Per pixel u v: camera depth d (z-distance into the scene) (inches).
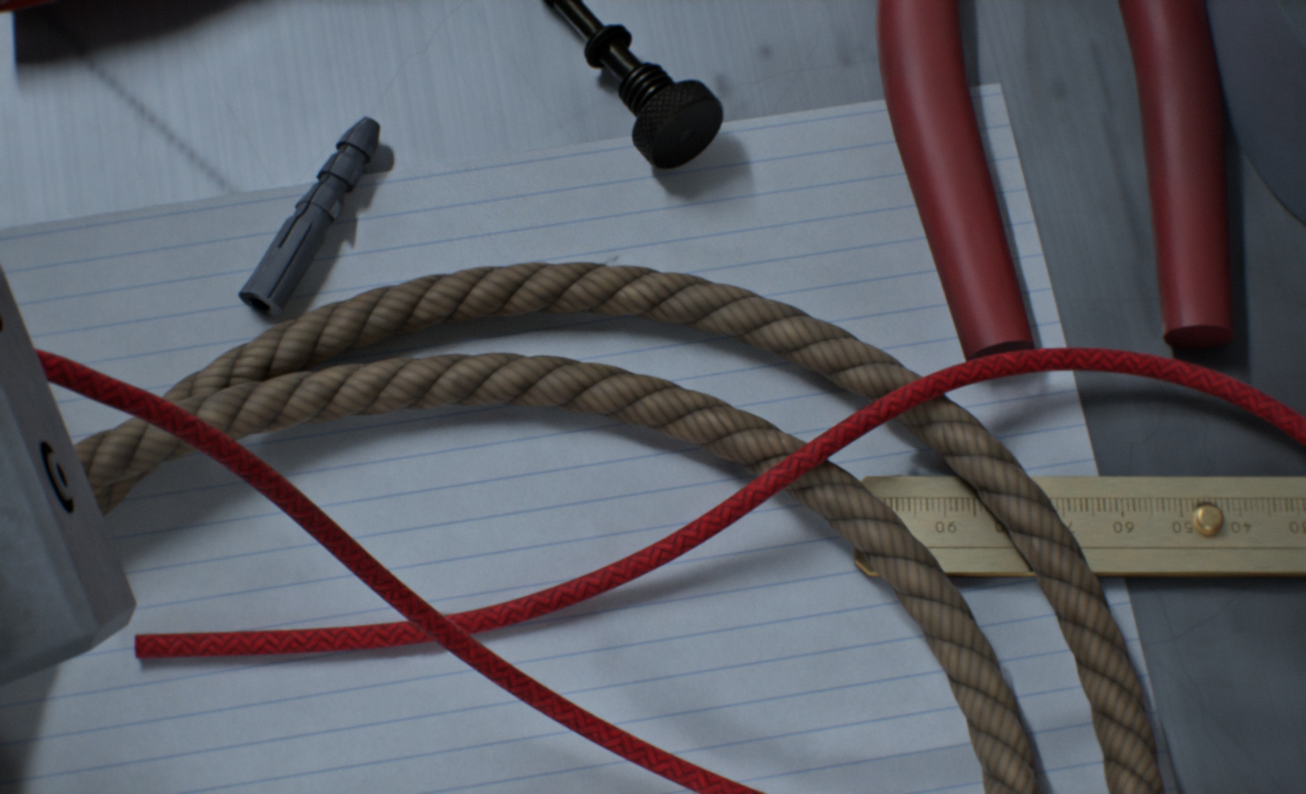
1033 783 19.92
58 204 21.89
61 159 22.03
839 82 22.42
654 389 21.02
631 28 22.55
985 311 21.29
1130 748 19.86
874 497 20.64
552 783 20.29
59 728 20.35
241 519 20.96
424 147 22.13
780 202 21.99
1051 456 21.28
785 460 20.59
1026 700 20.59
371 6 22.58
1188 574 20.87
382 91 22.30
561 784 20.29
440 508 21.02
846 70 22.46
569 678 20.57
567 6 22.33
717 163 22.10
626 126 22.24
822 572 20.91
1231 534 20.96
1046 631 20.78
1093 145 22.27
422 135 22.17
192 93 22.26
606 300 21.36
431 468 21.13
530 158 22.08
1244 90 21.81
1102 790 20.36
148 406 17.52
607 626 20.72
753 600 20.82
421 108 22.26
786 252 21.84
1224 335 21.44
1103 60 22.55
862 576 20.90
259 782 20.24
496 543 20.93
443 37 22.49
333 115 22.22
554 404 21.13
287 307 21.58
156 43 22.41
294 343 21.09
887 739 20.46
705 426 20.91
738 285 21.73
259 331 21.50
